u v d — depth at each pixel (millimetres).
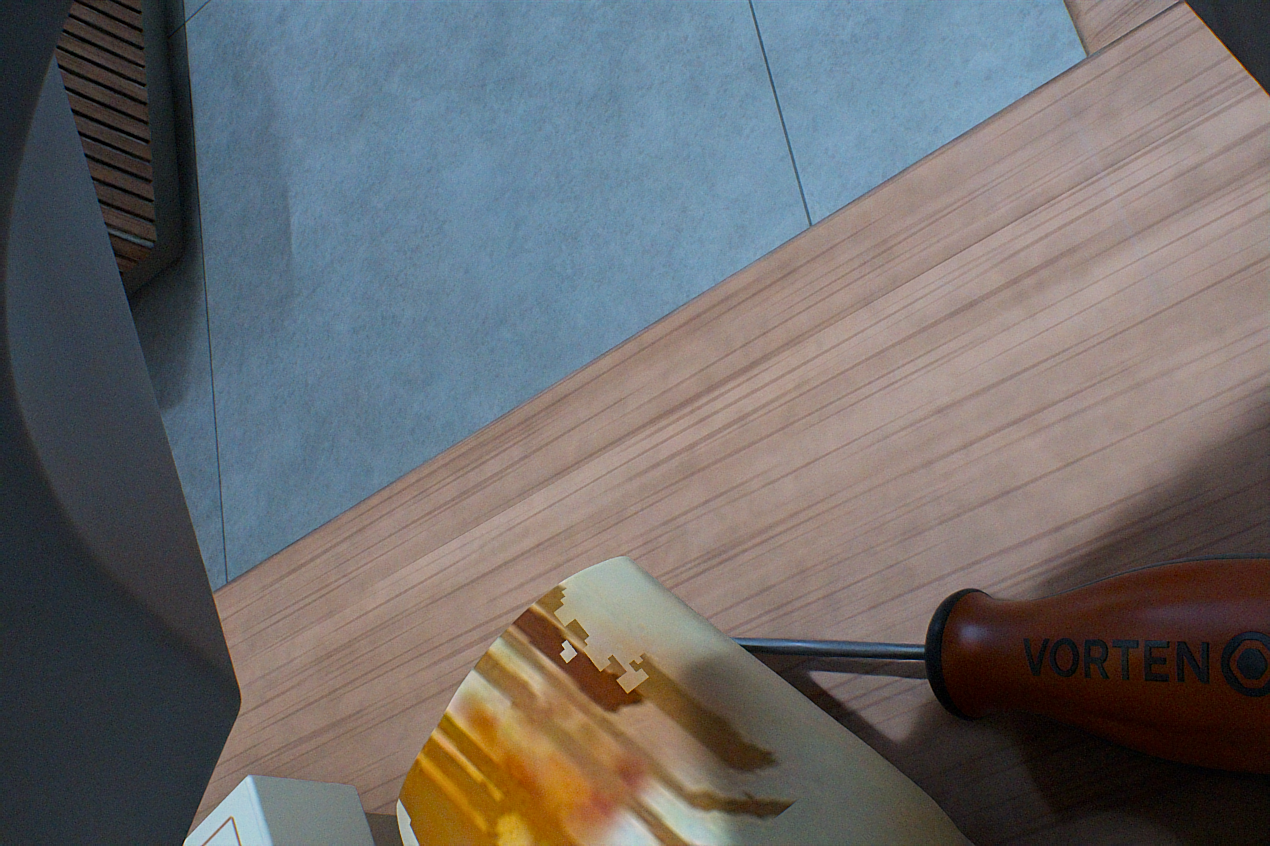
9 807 73
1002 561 247
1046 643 216
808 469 275
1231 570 202
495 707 212
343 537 350
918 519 258
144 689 66
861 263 278
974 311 261
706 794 194
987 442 254
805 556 271
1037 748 237
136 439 70
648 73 1773
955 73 1507
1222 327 234
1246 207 236
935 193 271
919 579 256
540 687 210
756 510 280
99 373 68
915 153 1515
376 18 2131
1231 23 103
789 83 1637
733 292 295
